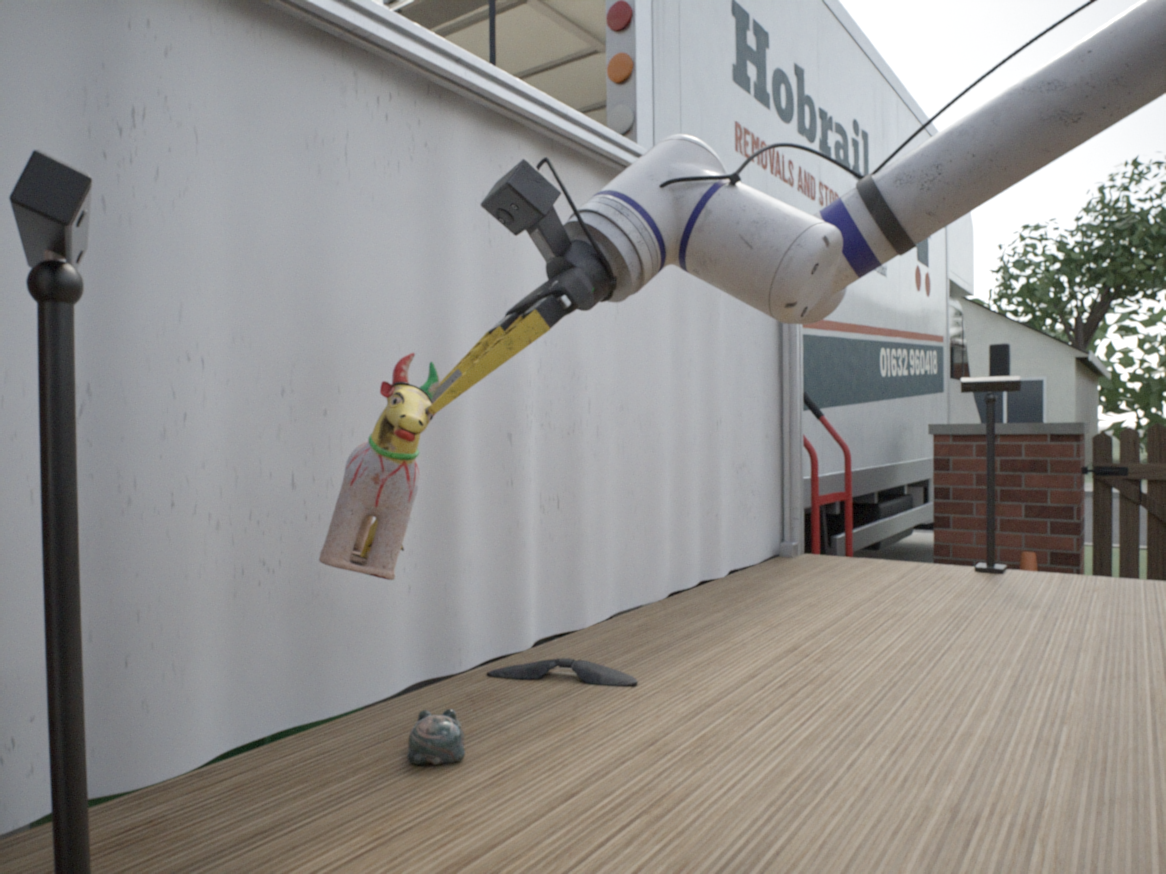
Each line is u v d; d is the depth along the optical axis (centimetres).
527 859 61.9
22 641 67.3
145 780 74.9
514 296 120.3
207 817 68.8
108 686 73.0
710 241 75.2
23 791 67.1
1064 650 116.6
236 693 84.5
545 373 128.6
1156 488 372.8
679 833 65.6
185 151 78.6
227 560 83.5
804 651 118.8
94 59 72.1
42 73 68.7
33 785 67.9
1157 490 372.5
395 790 74.1
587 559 135.5
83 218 40.5
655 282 155.1
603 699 98.9
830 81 357.6
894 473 439.3
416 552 106.2
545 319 69.0
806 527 359.3
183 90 78.4
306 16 87.7
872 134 409.9
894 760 79.3
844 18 372.8
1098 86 71.7
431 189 107.5
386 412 67.9
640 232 75.0
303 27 90.4
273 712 88.4
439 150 108.3
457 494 110.6
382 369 100.2
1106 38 71.5
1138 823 65.3
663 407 157.4
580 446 134.4
